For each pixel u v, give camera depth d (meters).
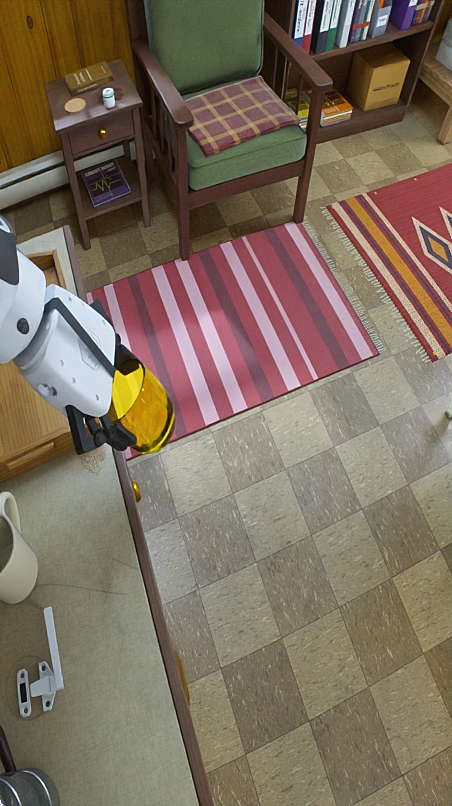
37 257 0.810
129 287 2.054
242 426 1.710
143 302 2.007
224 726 1.290
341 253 2.062
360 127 2.460
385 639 1.346
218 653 1.381
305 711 1.285
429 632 1.339
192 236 2.177
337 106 2.345
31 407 0.705
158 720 0.514
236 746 1.264
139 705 0.523
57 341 0.427
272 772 1.225
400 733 1.230
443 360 1.765
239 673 1.350
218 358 1.844
